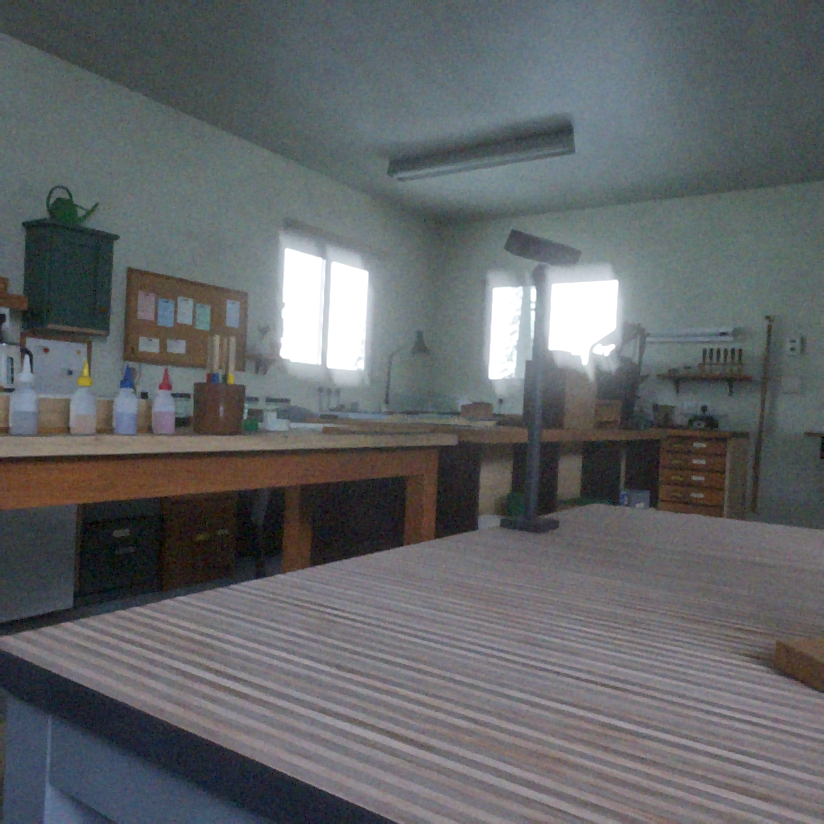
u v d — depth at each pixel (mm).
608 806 291
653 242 5424
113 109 3829
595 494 3241
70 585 3012
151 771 369
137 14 3132
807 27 2978
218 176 4420
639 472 3742
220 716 356
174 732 344
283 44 3332
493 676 427
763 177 4805
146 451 1275
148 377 4078
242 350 4620
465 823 274
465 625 526
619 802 294
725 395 5123
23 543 2843
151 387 4097
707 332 5128
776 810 294
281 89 3813
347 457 1803
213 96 3943
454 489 2167
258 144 4648
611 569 745
